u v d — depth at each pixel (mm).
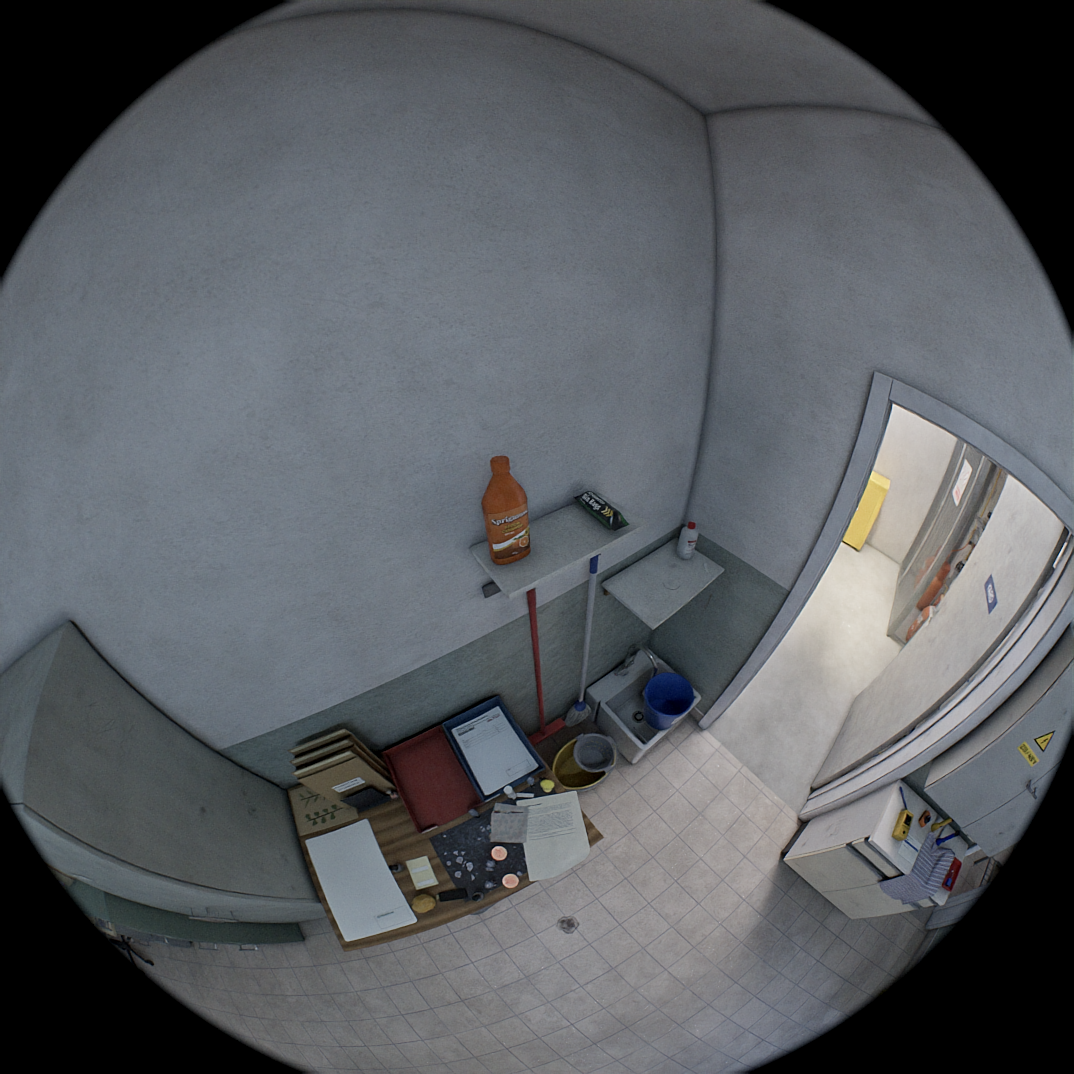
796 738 1537
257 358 405
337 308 441
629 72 297
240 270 309
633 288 723
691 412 1112
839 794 904
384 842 792
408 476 678
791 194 456
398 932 519
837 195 341
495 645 1132
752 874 943
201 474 426
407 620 863
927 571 1507
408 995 512
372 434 593
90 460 255
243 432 447
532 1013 468
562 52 228
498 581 745
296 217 310
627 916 933
